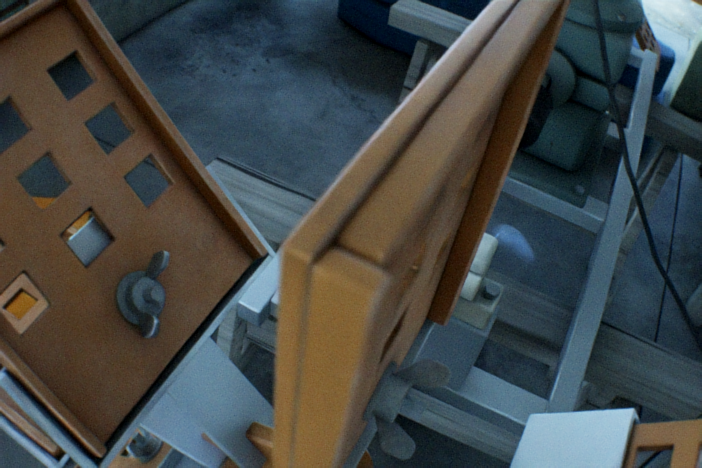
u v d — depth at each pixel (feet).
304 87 6.728
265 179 2.722
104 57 0.992
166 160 1.067
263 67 6.897
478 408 2.040
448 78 0.413
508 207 5.888
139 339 0.971
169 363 1.007
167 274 1.032
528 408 2.028
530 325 2.390
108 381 0.915
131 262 0.985
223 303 1.110
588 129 2.611
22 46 0.880
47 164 5.430
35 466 3.577
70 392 0.863
